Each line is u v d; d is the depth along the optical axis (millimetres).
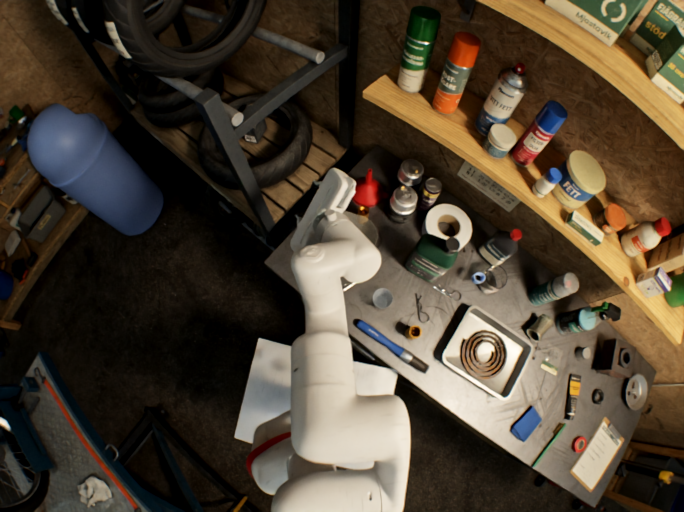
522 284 936
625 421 753
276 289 1825
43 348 1636
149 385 1608
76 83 1600
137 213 1782
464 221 950
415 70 593
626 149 471
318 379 346
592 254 530
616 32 241
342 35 726
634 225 552
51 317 1720
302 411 324
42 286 1798
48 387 923
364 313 908
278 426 582
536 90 543
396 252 971
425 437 1538
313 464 425
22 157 1160
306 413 319
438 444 1522
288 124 1209
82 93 1697
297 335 1736
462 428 1549
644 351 811
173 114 1173
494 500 1380
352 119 1069
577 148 570
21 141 1163
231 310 1779
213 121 567
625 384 801
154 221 1968
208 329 1738
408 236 990
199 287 1823
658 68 231
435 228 942
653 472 653
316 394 332
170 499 1365
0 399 793
